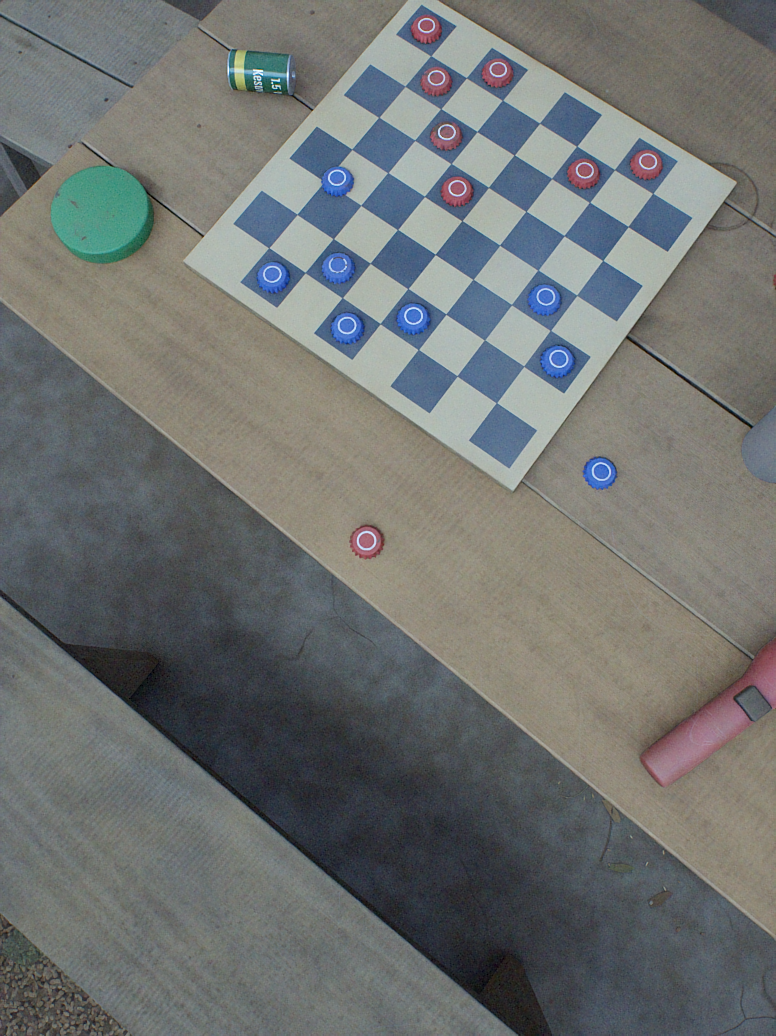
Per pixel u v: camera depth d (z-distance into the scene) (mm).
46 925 861
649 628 628
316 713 1333
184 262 687
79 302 692
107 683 930
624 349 678
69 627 1367
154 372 677
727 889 588
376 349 668
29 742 901
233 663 1351
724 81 734
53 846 878
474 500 651
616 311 673
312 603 1372
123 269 698
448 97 718
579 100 716
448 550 643
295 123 727
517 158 705
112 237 685
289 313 675
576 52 741
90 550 1394
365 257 686
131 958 853
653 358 676
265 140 724
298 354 680
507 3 753
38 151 1050
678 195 696
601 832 1290
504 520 648
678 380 671
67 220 689
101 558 1391
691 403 667
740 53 740
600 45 743
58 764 896
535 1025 991
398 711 1332
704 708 595
